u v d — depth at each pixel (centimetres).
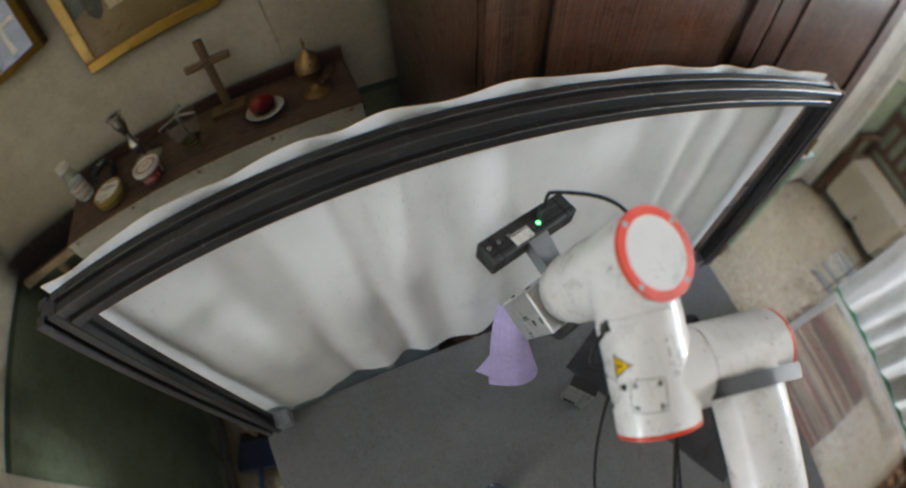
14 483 56.9
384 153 36.6
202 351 59.6
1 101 35.3
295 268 54.1
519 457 93.7
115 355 43.0
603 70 49.1
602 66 48.4
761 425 30.7
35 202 61.4
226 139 66.8
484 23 37.5
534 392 98.3
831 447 176.8
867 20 38.6
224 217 34.7
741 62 51.4
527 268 85.0
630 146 57.8
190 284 47.3
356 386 98.7
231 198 35.6
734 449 32.9
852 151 186.2
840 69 54.8
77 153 59.9
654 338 30.1
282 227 46.4
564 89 39.7
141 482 107.9
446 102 38.9
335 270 59.6
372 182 39.6
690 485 91.3
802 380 187.8
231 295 54.2
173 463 130.0
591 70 48.7
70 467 78.9
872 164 191.5
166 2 43.2
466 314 90.9
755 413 31.0
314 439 94.8
